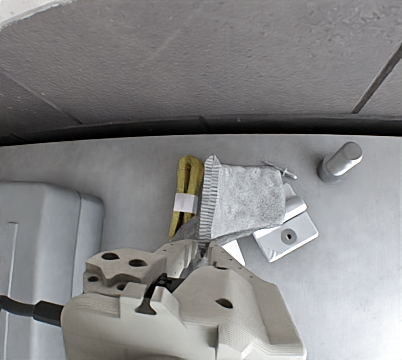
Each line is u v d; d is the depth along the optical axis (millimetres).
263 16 154
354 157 185
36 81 245
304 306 224
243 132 361
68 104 300
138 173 300
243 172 211
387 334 198
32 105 302
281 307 67
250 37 176
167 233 274
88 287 60
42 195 206
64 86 257
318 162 253
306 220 229
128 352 52
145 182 295
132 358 52
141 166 301
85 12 156
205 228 134
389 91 214
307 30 161
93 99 287
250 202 208
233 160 276
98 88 262
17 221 208
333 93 235
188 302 56
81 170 323
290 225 231
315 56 187
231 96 266
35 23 163
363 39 158
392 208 224
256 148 273
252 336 51
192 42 187
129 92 269
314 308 222
